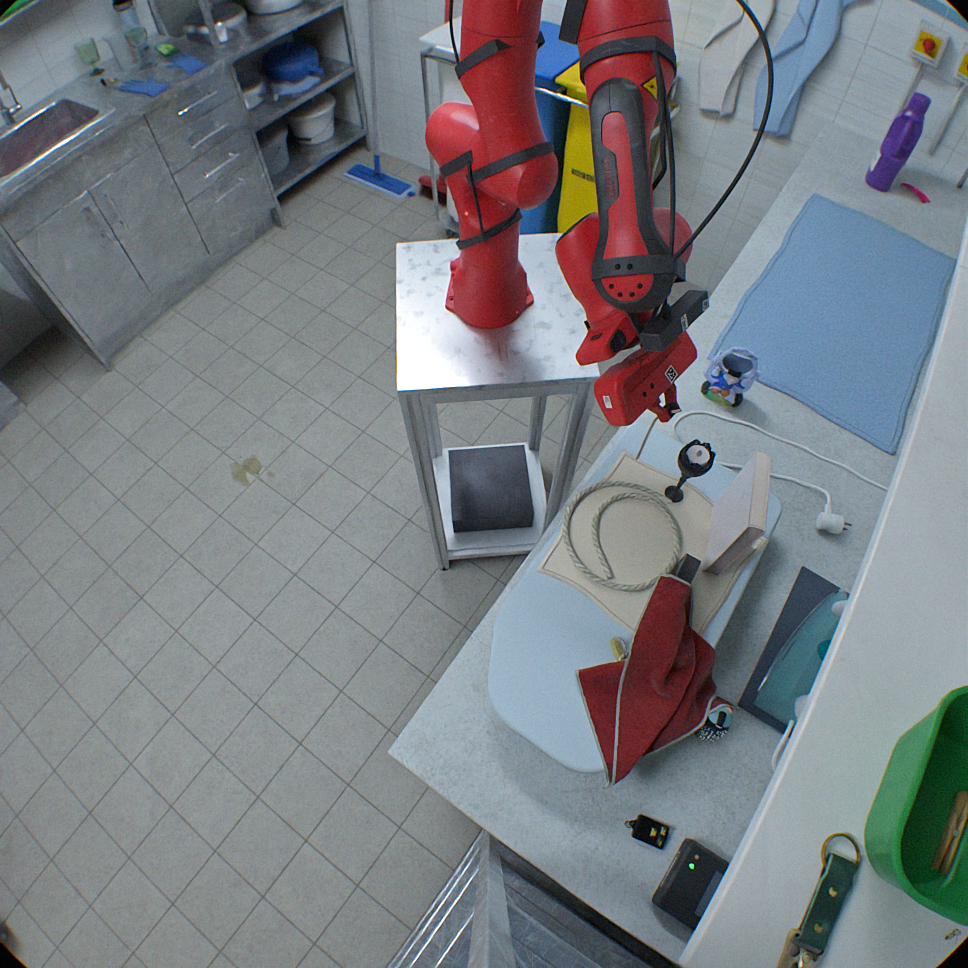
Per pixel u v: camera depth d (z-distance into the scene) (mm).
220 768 1698
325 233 2879
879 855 380
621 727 824
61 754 1704
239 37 2321
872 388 1231
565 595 928
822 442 1167
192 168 2278
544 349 1131
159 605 1951
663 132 583
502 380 1095
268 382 2417
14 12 1548
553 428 2284
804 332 1310
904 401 1211
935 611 510
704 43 1844
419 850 1591
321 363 2462
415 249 1278
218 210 2502
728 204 2264
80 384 2439
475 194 903
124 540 2072
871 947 378
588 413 1204
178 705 1789
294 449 2253
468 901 839
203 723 1762
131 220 2177
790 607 996
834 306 1353
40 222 1873
